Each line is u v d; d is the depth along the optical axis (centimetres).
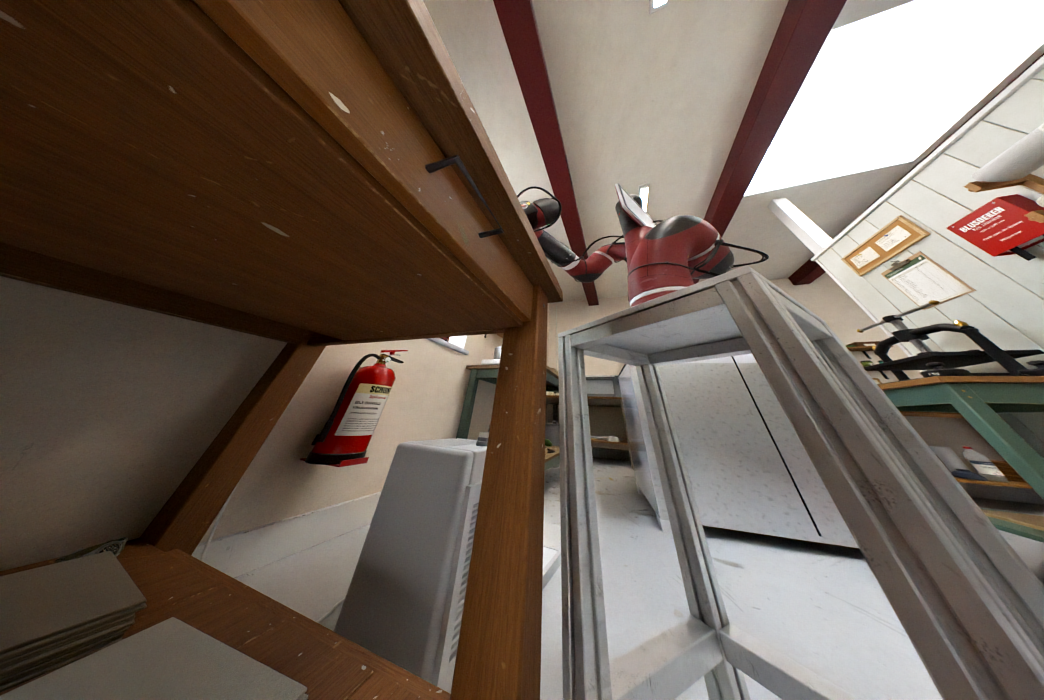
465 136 24.6
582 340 48.5
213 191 19.7
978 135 96.0
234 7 11.0
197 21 11.0
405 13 17.1
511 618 24.1
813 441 19.8
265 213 21.7
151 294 48.7
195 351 58.2
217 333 61.9
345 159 16.9
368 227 22.7
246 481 62.6
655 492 101.8
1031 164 79.2
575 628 28.9
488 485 31.8
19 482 39.5
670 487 48.7
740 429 107.8
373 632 39.7
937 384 82.0
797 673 30.6
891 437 31.3
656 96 149.1
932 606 14.2
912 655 46.9
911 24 163.1
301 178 18.1
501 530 28.5
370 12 17.2
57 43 11.8
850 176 189.4
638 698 27.8
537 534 30.1
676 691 30.0
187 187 19.4
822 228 239.2
